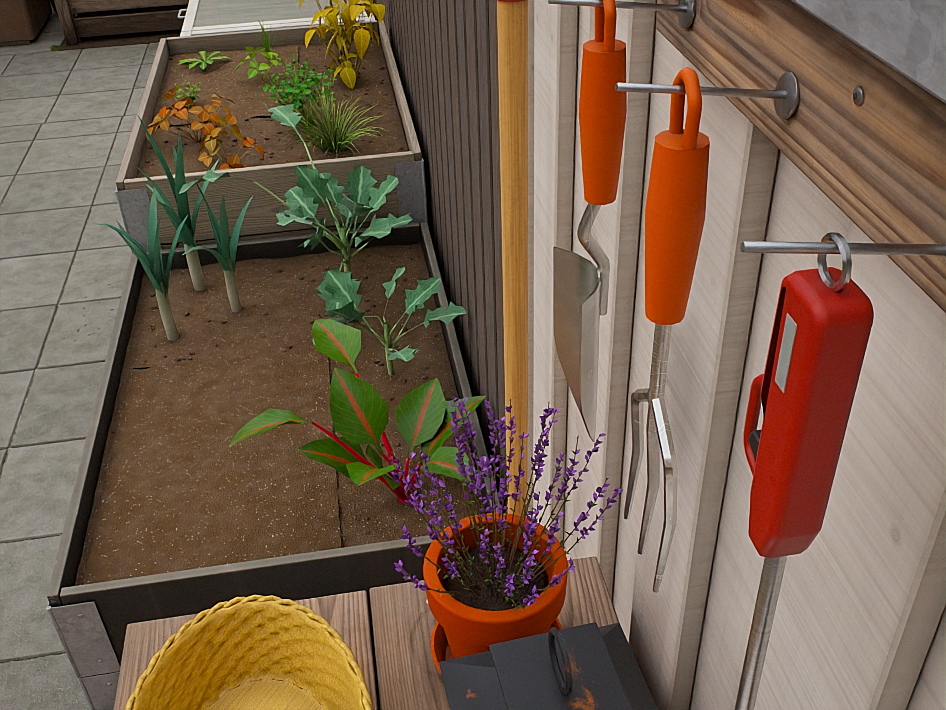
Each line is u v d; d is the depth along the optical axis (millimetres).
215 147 2613
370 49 3478
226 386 2194
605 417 989
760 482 388
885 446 452
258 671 893
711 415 684
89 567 1768
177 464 1983
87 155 4096
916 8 312
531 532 751
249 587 1716
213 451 2019
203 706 870
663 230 477
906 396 429
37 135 4291
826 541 524
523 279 987
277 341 2336
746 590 714
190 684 859
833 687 538
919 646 470
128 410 2132
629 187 837
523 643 651
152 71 3194
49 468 2502
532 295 1394
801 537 387
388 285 2180
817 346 331
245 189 2582
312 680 876
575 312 713
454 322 2473
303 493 1904
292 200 2482
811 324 329
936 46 304
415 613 958
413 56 2714
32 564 2236
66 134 4289
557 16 983
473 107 1660
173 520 1855
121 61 5055
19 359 2901
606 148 599
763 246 321
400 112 2957
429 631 940
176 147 2815
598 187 617
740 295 627
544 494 1421
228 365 2260
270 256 2664
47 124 4390
